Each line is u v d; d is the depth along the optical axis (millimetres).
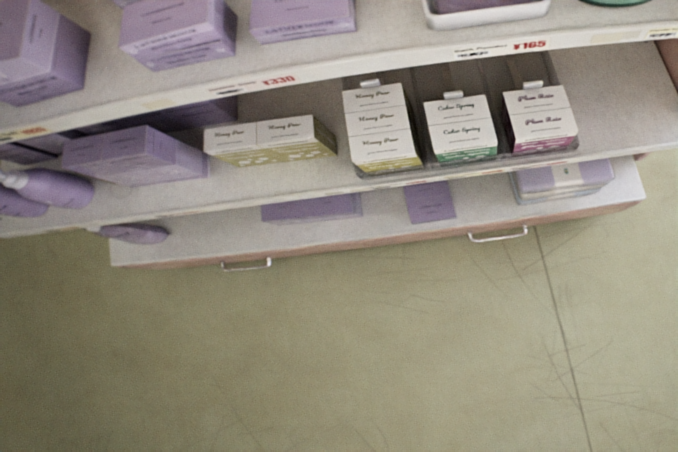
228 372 1210
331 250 1219
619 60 817
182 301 1272
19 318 1239
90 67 444
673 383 1204
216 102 713
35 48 369
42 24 382
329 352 1236
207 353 1226
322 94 798
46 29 386
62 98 433
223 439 1143
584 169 926
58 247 1315
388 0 461
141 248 1047
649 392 1197
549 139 678
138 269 1299
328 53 442
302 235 1061
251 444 1141
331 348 1240
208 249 1049
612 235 1337
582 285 1295
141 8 387
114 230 896
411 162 696
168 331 1242
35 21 373
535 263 1314
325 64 435
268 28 416
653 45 827
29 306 1252
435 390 1206
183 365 1211
